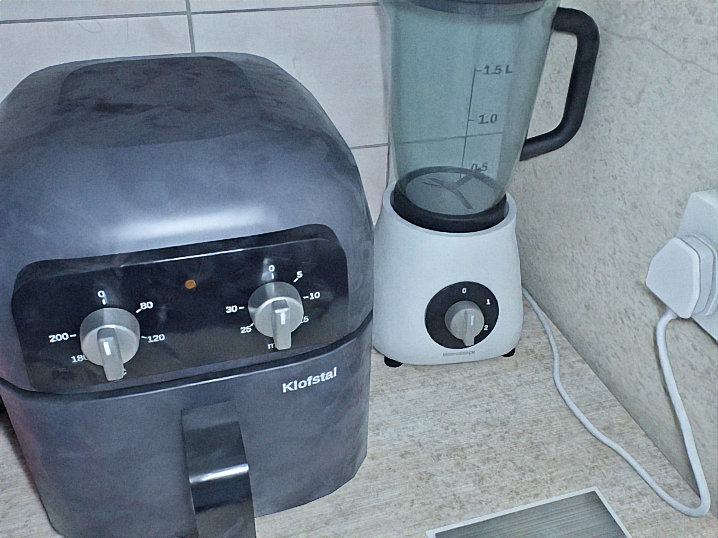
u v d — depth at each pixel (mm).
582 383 682
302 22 663
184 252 372
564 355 715
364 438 544
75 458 435
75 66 515
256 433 463
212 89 479
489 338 675
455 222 623
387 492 569
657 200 569
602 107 620
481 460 599
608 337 664
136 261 364
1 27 589
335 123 733
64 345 376
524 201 781
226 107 452
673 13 522
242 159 401
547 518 528
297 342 426
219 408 434
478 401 657
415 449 607
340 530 538
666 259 485
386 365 695
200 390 427
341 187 419
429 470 588
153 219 375
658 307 588
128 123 426
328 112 723
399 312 660
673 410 589
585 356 708
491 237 630
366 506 557
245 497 407
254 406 449
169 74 501
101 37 617
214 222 382
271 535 533
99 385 403
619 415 647
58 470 444
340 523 543
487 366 698
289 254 387
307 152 417
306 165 410
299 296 398
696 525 551
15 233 364
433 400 657
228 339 408
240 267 382
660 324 514
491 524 522
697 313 487
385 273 664
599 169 638
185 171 388
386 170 787
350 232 421
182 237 377
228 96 469
